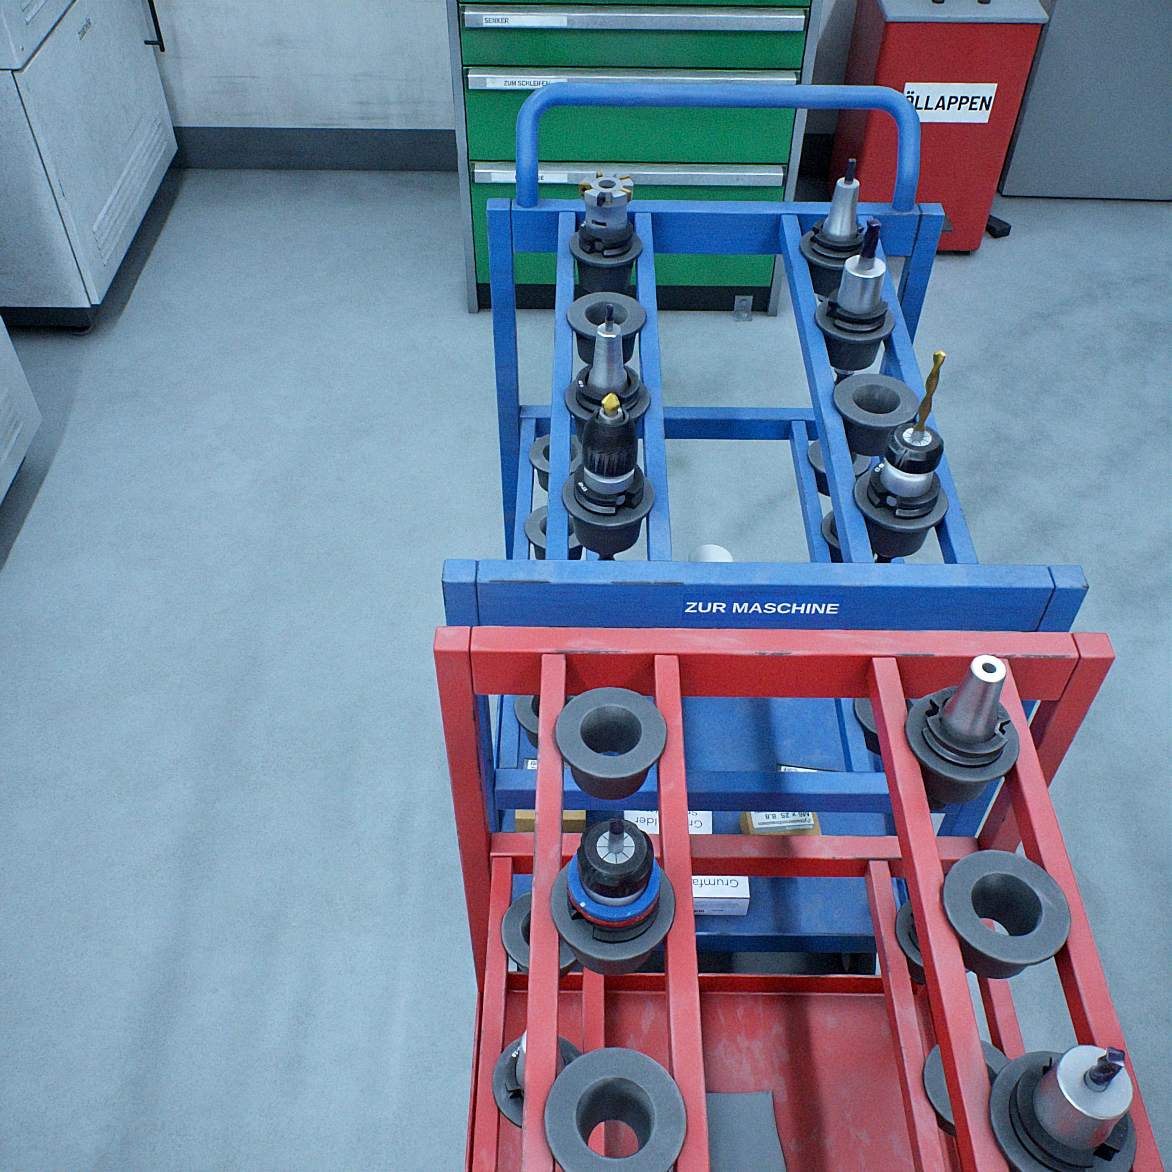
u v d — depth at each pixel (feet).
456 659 3.241
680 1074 2.453
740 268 8.898
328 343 8.915
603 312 4.351
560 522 3.565
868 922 5.118
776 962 5.604
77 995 5.465
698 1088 2.434
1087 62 9.595
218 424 8.259
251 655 6.849
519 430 5.623
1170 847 6.044
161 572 7.291
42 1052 5.285
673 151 8.235
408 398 8.474
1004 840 3.895
